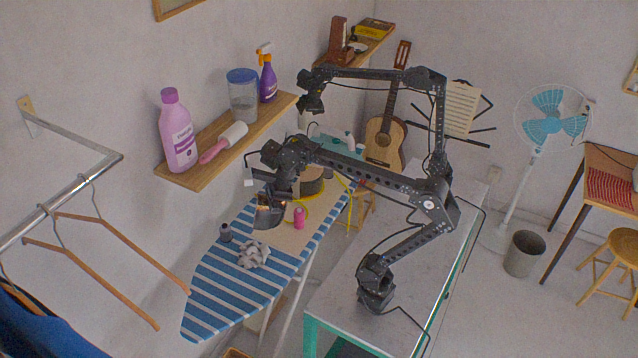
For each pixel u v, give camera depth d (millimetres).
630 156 2395
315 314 1432
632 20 2028
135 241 1365
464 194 1903
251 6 1518
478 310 2460
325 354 2240
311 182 1802
